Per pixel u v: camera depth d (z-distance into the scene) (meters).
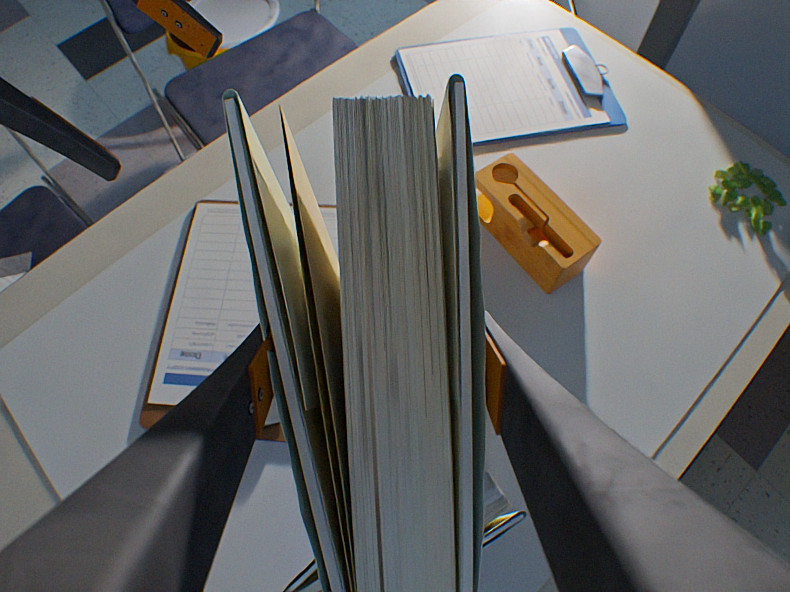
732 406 0.597
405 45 0.854
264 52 1.275
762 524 1.209
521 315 0.647
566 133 0.769
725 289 0.659
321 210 0.709
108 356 0.630
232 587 0.523
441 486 0.141
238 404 0.114
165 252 0.691
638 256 0.681
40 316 0.655
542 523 0.096
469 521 0.135
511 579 0.524
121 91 1.842
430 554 0.138
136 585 0.062
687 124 0.778
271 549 0.539
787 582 0.057
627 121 0.780
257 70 1.251
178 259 0.686
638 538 0.066
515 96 0.795
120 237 0.703
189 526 0.082
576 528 0.079
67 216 1.073
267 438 0.585
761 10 0.826
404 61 0.829
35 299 0.665
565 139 0.764
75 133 0.191
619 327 0.639
